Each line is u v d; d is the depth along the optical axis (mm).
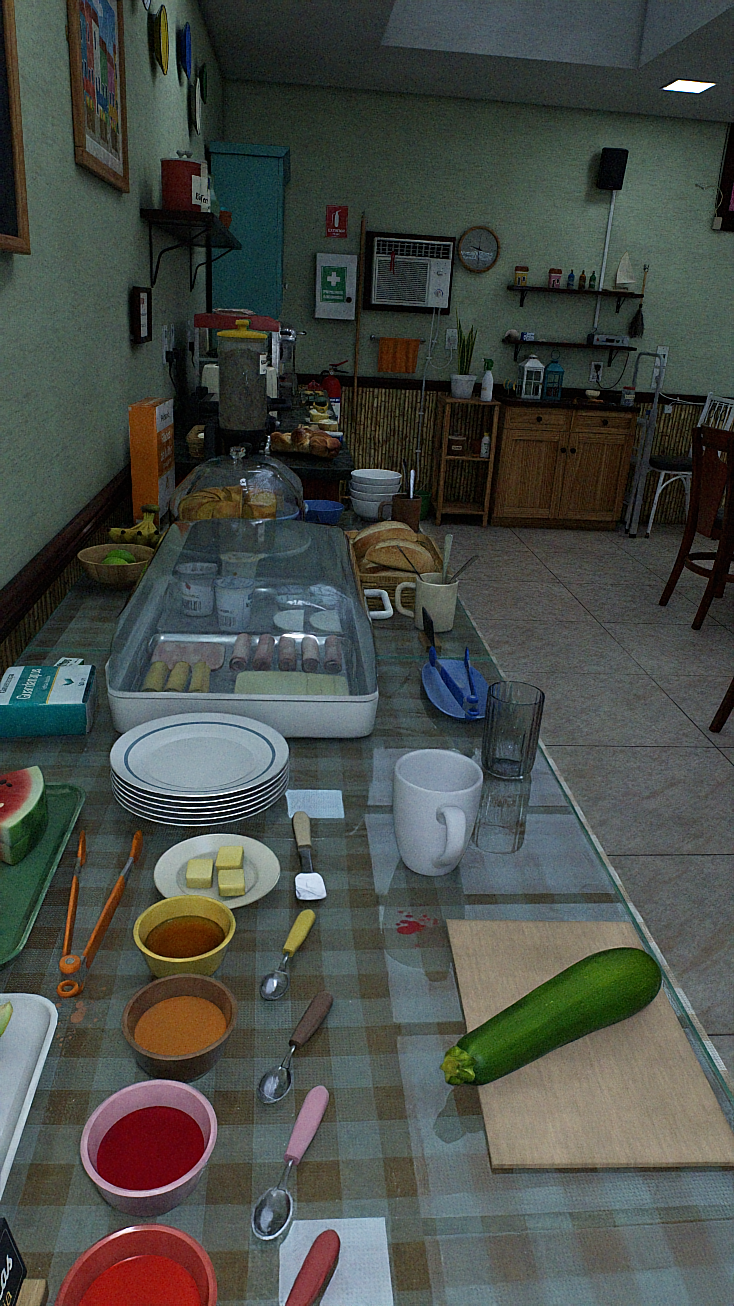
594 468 5431
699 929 1974
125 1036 577
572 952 732
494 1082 603
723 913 2032
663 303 5401
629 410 5281
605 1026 636
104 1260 449
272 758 929
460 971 703
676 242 5267
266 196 4011
